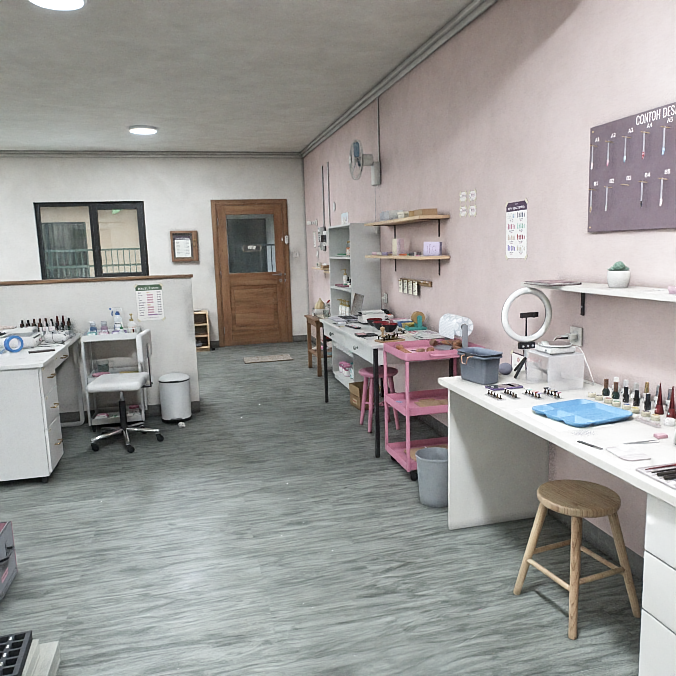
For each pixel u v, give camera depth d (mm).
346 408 5281
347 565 2680
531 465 3041
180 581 2593
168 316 5138
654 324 2329
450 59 3894
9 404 3632
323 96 5534
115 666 2071
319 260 8156
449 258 4096
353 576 2589
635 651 2064
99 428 4910
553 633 2172
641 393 2422
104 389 4233
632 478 1633
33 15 3464
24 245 8050
